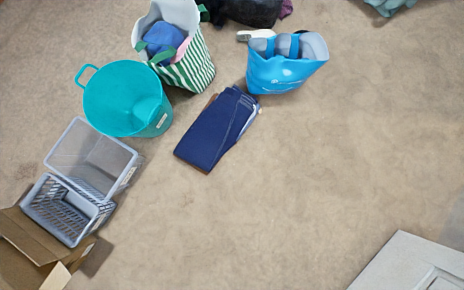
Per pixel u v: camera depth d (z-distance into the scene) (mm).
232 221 1027
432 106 1086
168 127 1103
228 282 983
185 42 938
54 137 1128
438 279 709
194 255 1007
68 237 874
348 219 1010
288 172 1056
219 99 1036
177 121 1120
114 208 1044
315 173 1051
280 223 1018
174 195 1057
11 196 1084
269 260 992
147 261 1010
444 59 1125
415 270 784
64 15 1251
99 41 1214
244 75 1149
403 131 1070
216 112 1029
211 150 1016
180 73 906
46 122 1144
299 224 1014
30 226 859
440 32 1152
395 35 1158
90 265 1016
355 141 1070
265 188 1047
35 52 1217
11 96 1176
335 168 1052
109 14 1242
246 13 1073
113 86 962
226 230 1021
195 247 1013
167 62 1030
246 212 1032
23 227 834
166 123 1025
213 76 1124
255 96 1128
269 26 1175
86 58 1199
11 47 1228
